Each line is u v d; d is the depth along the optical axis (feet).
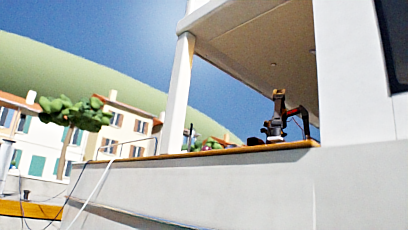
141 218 7.111
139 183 7.823
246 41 8.856
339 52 4.652
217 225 5.202
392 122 3.691
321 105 4.624
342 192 3.703
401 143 3.313
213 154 5.802
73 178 12.479
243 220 4.796
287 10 7.225
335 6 4.977
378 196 3.340
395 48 4.330
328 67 4.733
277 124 5.432
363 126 3.989
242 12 7.570
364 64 4.250
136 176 8.070
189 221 5.811
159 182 7.086
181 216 6.051
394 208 3.157
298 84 11.466
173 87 8.184
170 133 7.564
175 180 6.608
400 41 4.295
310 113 14.793
